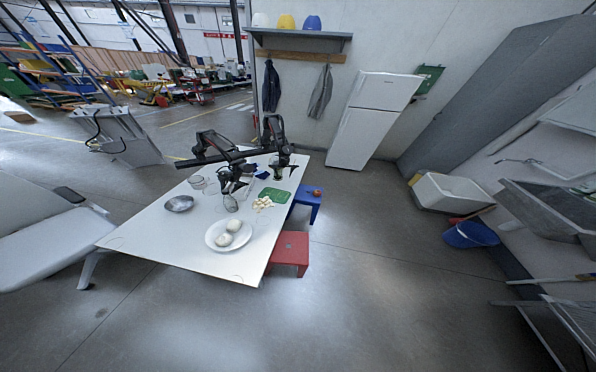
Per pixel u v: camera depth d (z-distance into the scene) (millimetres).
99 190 1771
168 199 863
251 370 816
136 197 1723
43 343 844
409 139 2414
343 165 2379
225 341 894
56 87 3351
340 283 1170
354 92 1592
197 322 950
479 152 1829
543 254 1144
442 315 1054
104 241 653
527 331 1015
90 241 897
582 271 976
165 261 606
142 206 1629
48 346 837
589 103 1022
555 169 1214
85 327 902
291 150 816
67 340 858
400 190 2128
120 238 668
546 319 943
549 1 1277
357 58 1801
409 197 2022
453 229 1456
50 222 987
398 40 1623
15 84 4194
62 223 982
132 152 1983
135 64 8064
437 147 1906
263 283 1060
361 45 1710
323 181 2180
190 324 941
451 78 1767
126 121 1739
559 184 1172
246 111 4821
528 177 1351
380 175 2397
